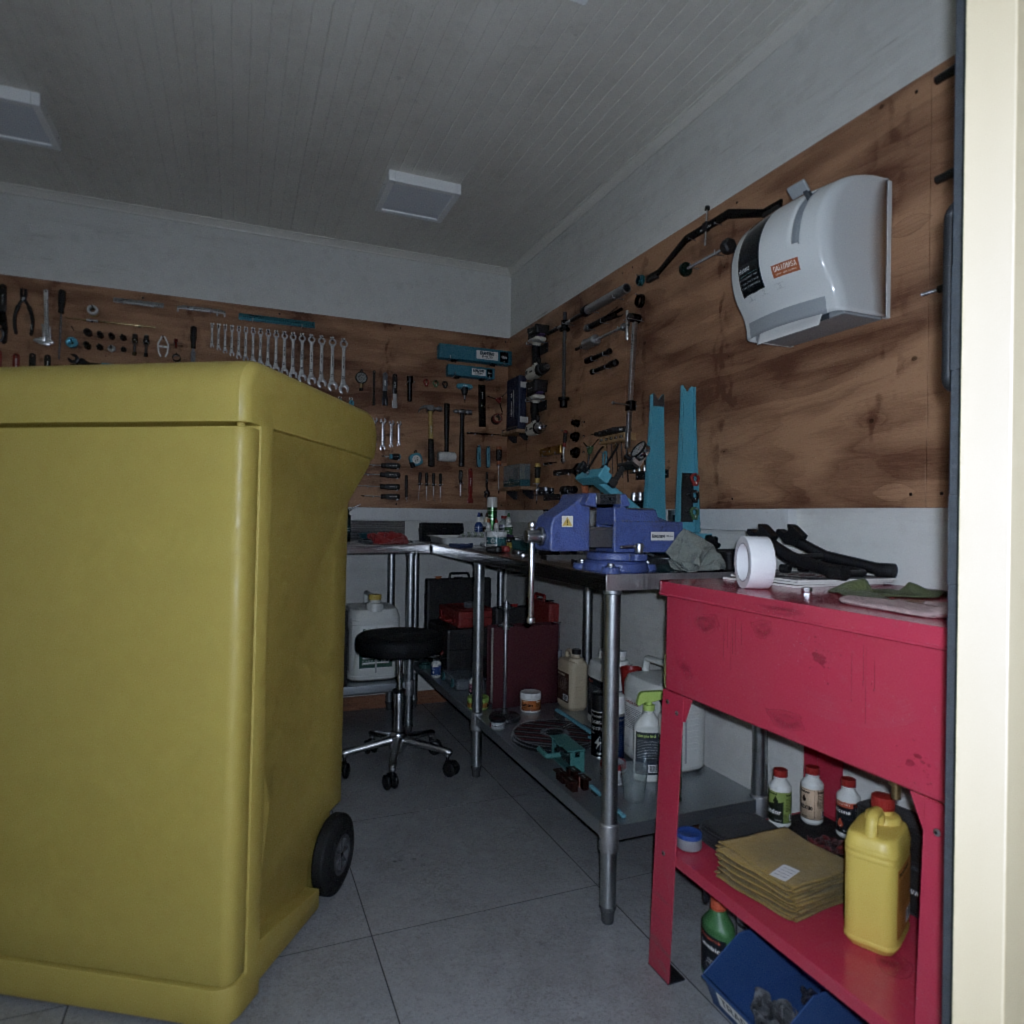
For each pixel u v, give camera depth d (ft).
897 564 4.997
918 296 4.813
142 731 4.315
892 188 5.019
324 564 5.634
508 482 11.379
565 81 6.881
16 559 4.508
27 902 4.428
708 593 4.420
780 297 5.172
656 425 7.328
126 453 4.385
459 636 10.368
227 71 6.807
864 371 5.219
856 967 3.560
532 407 10.661
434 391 11.606
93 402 4.436
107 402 4.419
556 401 10.265
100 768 4.361
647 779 6.281
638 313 8.192
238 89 7.094
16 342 9.293
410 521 11.511
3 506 4.535
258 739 4.458
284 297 10.706
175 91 7.145
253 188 9.262
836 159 5.497
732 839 4.559
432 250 11.337
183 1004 4.219
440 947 5.061
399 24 6.115
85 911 4.354
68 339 9.471
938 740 3.011
